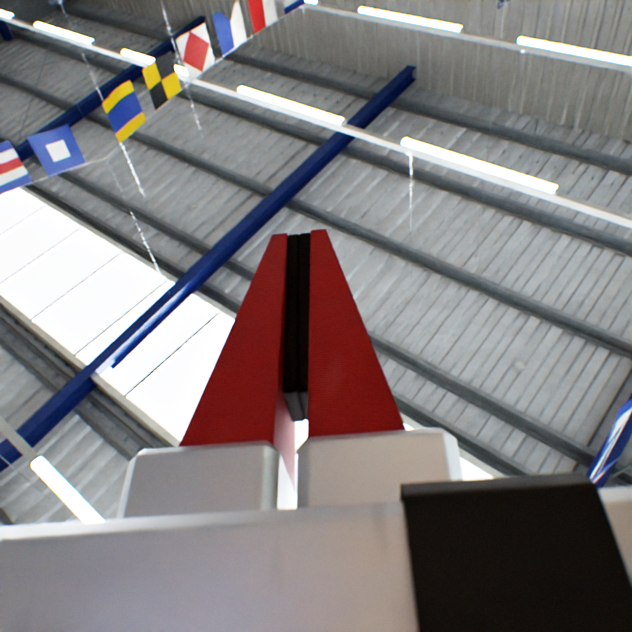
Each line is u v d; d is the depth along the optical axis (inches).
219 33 237.32
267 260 3.62
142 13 506.01
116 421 256.52
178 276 303.86
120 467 242.74
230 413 2.77
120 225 341.50
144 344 275.13
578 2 274.15
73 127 418.22
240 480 2.40
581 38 283.42
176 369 262.54
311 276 3.45
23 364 287.30
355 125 332.37
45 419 252.80
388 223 298.56
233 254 298.12
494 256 274.47
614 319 241.33
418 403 234.48
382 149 335.29
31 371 283.55
